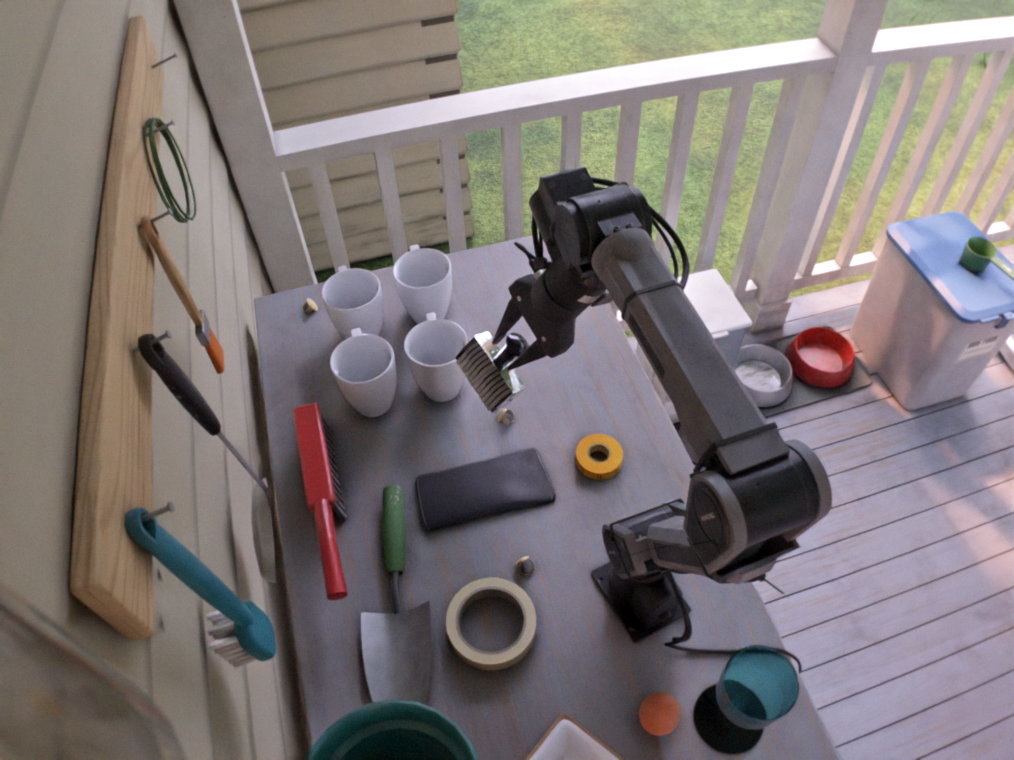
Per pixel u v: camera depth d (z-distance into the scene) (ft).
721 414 1.759
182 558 1.623
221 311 3.484
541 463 3.295
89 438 1.474
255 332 4.197
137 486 1.602
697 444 1.815
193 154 3.644
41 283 1.516
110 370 1.606
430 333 3.472
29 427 1.315
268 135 4.487
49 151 1.725
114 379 1.618
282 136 4.749
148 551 1.567
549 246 2.425
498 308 3.908
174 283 2.245
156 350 1.838
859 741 5.111
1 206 1.349
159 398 2.205
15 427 1.270
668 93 5.080
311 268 5.575
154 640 1.695
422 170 7.747
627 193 2.112
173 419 2.263
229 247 4.009
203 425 2.027
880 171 6.409
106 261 1.809
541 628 2.858
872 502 6.314
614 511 3.160
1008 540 6.017
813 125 5.731
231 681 2.144
